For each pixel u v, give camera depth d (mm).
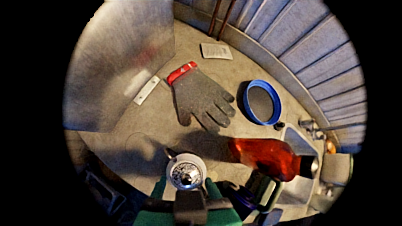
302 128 399
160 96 246
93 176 425
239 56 383
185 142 235
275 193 177
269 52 329
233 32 324
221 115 280
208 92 289
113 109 159
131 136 195
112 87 134
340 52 155
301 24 184
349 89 204
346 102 247
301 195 352
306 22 169
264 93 359
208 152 244
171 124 236
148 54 181
